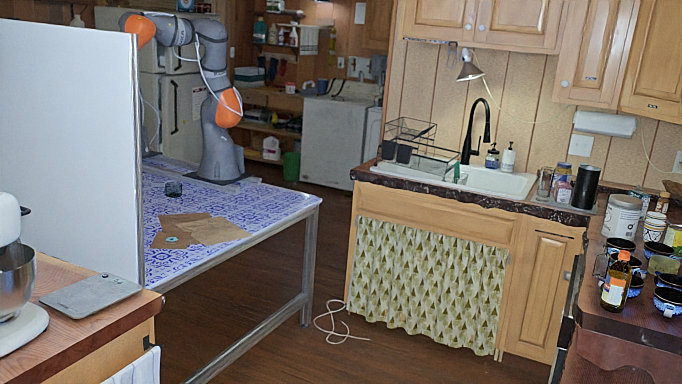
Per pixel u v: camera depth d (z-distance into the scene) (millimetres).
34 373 1246
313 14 6312
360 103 5608
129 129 1740
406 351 3075
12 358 1263
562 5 2697
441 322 3028
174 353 2892
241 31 6476
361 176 3042
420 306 3084
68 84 1819
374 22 5700
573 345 1761
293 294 3600
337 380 2782
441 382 2832
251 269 3900
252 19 6623
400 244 3041
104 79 1739
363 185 3070
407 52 3406
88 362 1421
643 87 2546
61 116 1872
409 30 3042
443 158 3428
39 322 1353
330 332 3187
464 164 3301
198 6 6542
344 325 3285
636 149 2993
